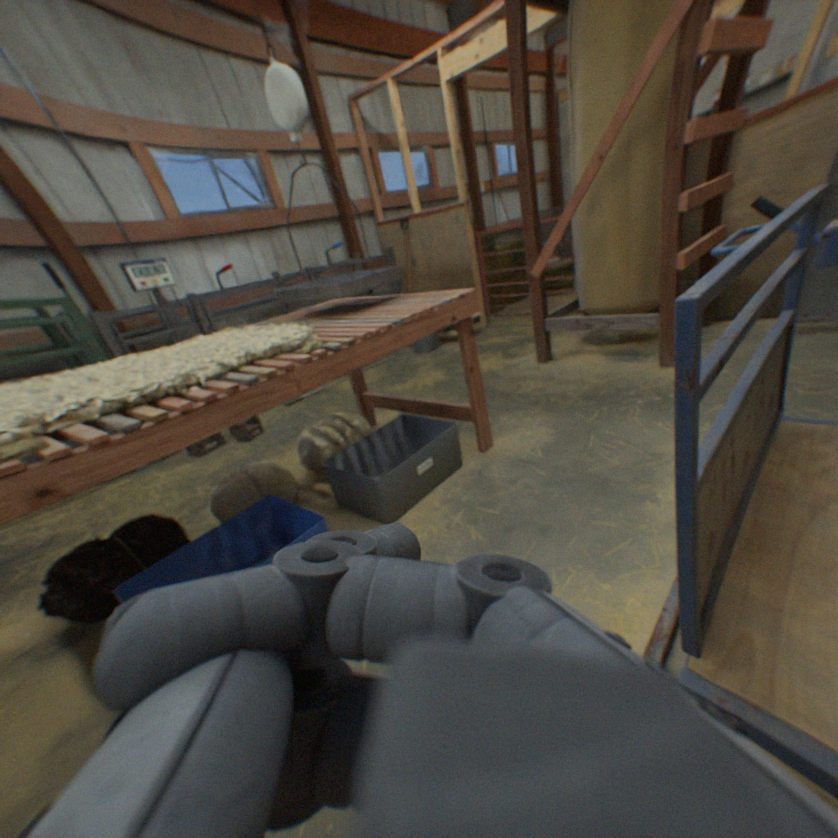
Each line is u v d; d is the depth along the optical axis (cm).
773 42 661.5
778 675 93.3
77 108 347.4
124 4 367.6
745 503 126.7
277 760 6.4
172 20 384.7
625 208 295.1
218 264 417.8
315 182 481.8
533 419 266.6
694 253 282.7
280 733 6.6
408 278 520.8
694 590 87.2
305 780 8.1
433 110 598.8
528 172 302.9
